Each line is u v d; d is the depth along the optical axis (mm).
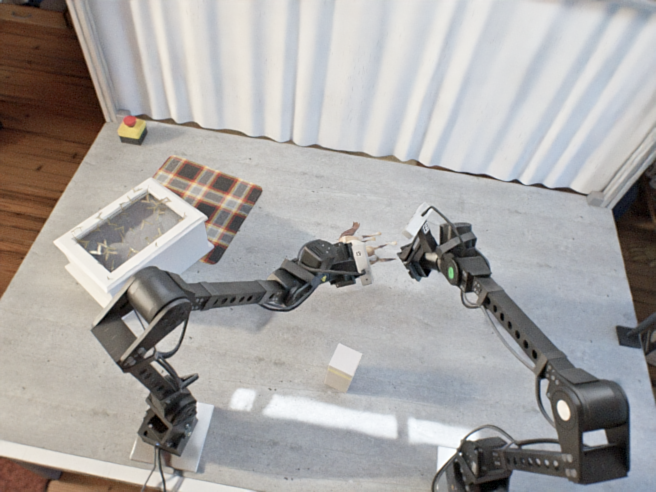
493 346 1364
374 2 1303
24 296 1332
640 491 1176
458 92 1479
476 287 1005
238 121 1725
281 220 1549
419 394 1271
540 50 1335
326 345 1326
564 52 1334
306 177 1659
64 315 1311
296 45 1450
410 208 1620
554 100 1449
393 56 1431
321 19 1364
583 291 1492
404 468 1166
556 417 725
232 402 1220
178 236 1287
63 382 1212
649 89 1382
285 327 1346
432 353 1338
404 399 1260
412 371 1304
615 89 1396
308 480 1134
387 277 1463
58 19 3032
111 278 1203
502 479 1062
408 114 1596
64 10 3012
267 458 1154
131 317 1325
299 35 1422
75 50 3051
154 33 1498
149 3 1420
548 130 1552
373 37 1386
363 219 1578
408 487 1142
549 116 1506
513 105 1489
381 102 1567
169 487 1104
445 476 1154
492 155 1667
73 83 2878
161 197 1377
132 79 1646
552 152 1608
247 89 1590
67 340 1273
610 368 1354
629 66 1336
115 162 1628
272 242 1500
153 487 1125
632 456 1222
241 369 1270
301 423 1205
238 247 1479
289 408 1224
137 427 1168
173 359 1269
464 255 1090
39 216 2334
